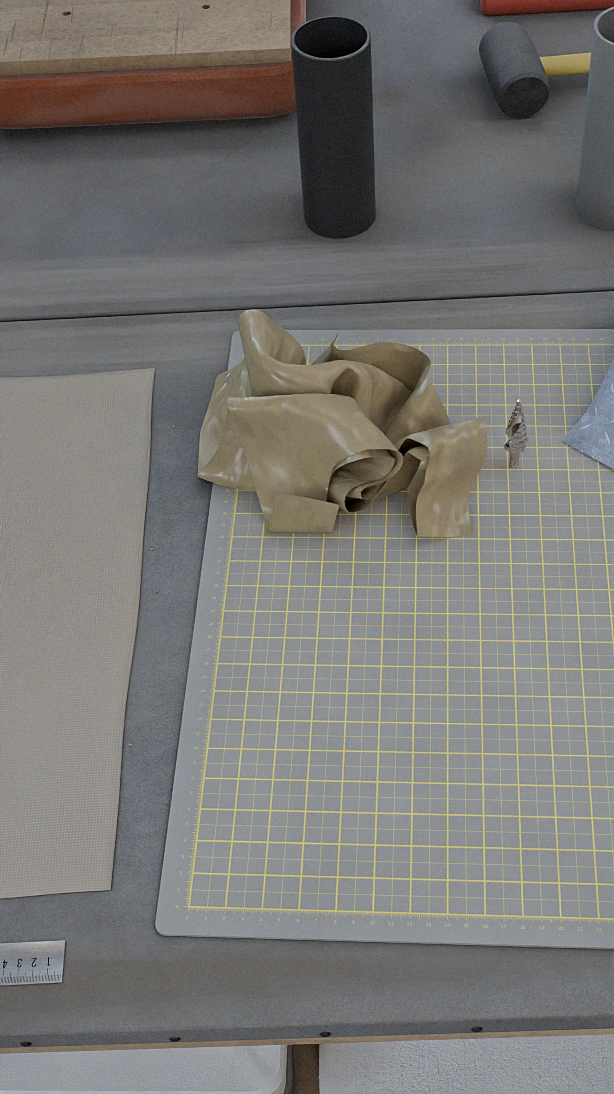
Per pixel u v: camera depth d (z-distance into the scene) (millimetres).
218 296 1431
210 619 1185
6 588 1220
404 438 1205
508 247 1451
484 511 1239
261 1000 989
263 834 1063
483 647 1153
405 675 1141
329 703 1129
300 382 1211
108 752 1115
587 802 1064
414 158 1548
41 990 1002
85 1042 996
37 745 1123
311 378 1211
